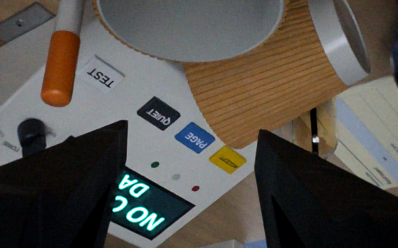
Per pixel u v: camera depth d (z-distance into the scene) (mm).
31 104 548
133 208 668
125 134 158
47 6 545
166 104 587
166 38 410
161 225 698
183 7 421
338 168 135
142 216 680
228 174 675
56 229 104
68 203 110
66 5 436
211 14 417
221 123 492
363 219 95
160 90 576
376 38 560
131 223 682
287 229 141
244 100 482
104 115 577
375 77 607
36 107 551
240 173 679
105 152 136
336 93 492
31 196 91
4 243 87
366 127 676
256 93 481
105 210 144
